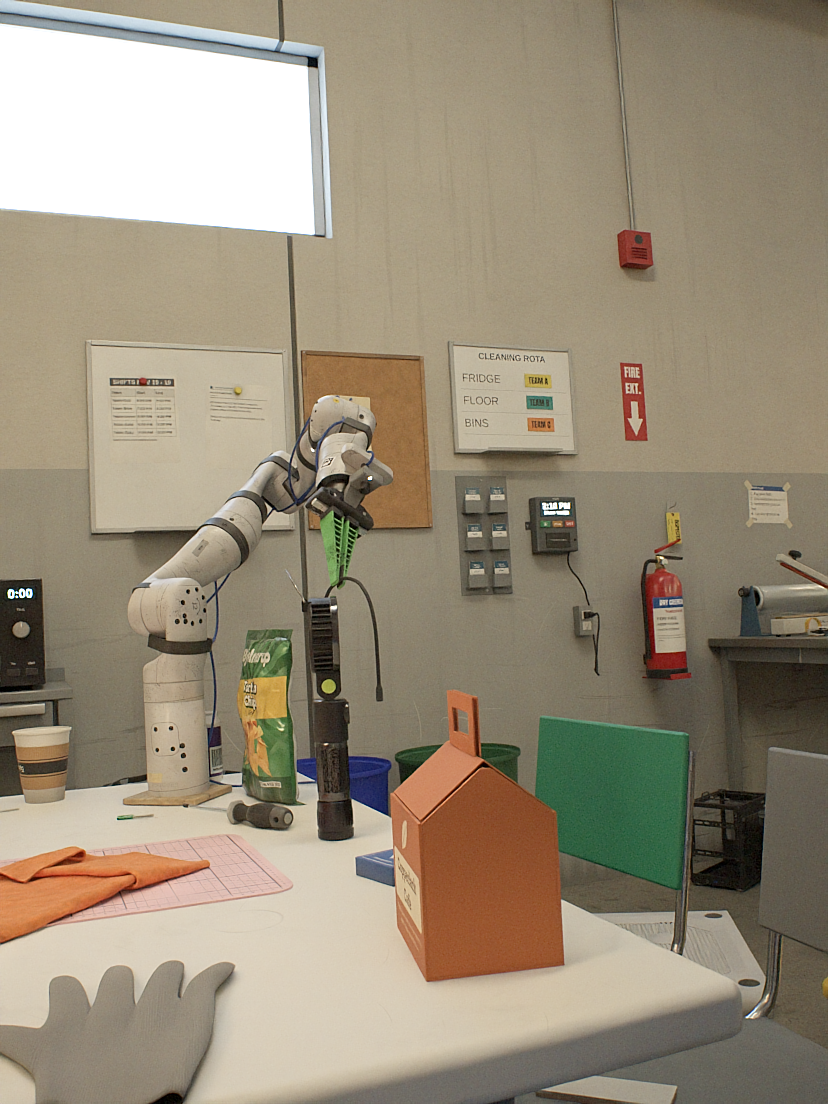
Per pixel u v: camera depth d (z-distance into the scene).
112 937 0.850
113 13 3.157
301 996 0.697
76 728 2.962
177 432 3.128
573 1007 0.652
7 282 2.979
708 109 4.047
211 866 1.079
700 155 4.011
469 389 3.523
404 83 3.531
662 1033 0.650
